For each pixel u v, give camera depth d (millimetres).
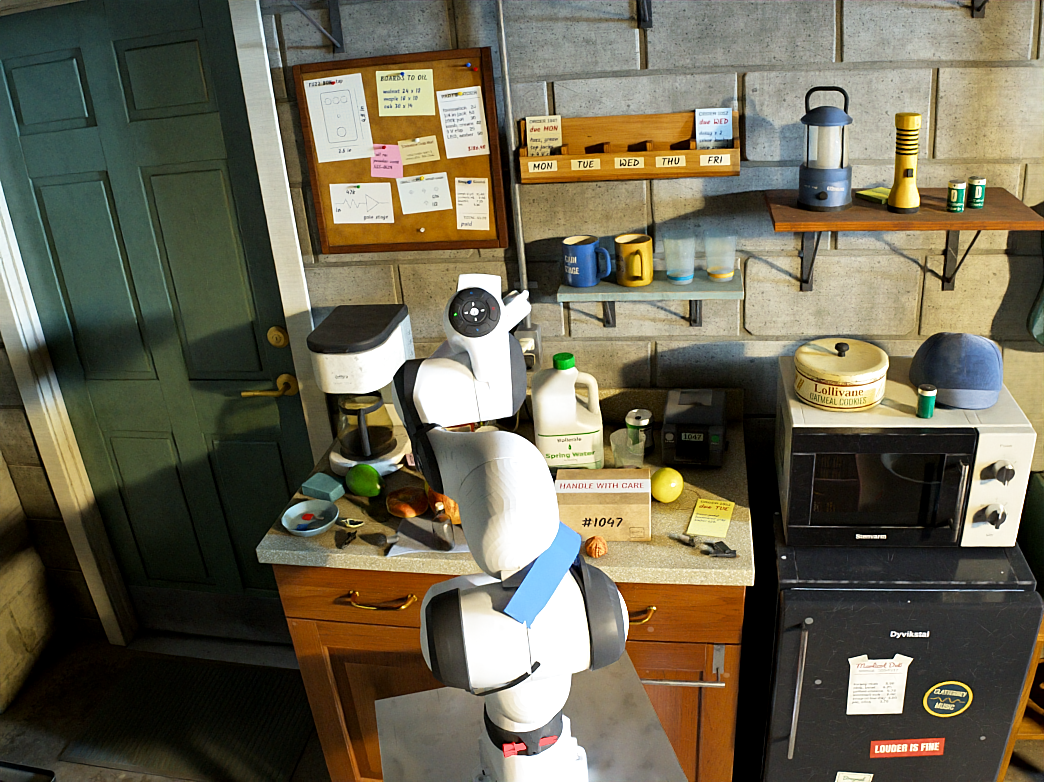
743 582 1624
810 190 1700
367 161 2042
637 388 2152
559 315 2126
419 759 1433
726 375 2104
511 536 905
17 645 2735
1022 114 1720
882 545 1698
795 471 1669
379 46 1938
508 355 1202
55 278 2445
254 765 2410
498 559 912
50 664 2863
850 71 1762
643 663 1786
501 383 1189
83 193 2312
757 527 2262
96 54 2134
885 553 1701
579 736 1448
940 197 1742
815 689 1683
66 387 2602
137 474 2690
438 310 2184
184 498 2693
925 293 1922
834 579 1650
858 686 1660
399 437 2135
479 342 1168
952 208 1632
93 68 2151
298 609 1912
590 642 896
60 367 2575
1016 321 1903
